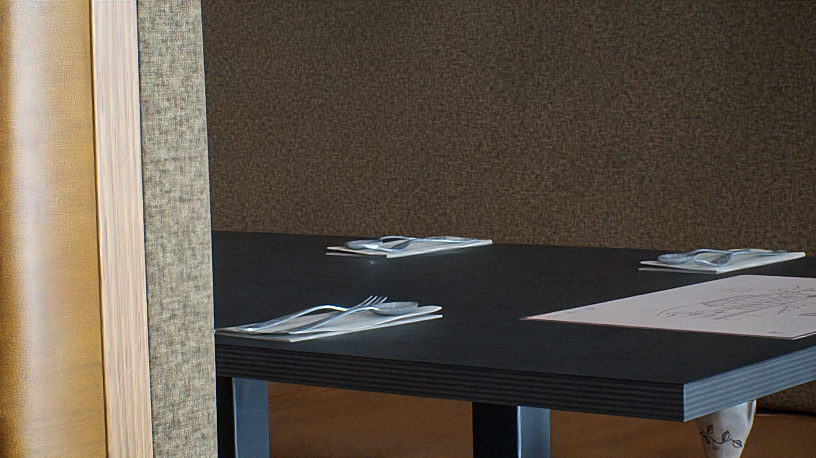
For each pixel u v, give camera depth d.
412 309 2.051
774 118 3.085
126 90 1.194
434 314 2.084
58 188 1.155
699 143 3.166
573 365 1.733
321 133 3.615
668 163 3.202
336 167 3.601
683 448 2.928
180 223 1.233
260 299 2.244
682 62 3.173
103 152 1.182
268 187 3.699
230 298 2.260
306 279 2.425
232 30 3.723
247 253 2.748
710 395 1.656
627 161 3.246
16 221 1.137
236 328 1.974
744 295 2.155
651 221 3.230
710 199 3.164
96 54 1.175
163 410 1.227
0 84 1.131
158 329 1.221
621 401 1.659
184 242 1.236
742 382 1.697
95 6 1.173
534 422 2.252
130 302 1.203
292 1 3.636
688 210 3.189
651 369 1.700
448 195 3.462
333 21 3.583
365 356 1.815
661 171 3.211
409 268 2.514
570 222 3.321
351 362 1.822
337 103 3.588
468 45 3.413
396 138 3.517
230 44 3.728
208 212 1.254
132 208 1.202
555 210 3.336
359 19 3.548
